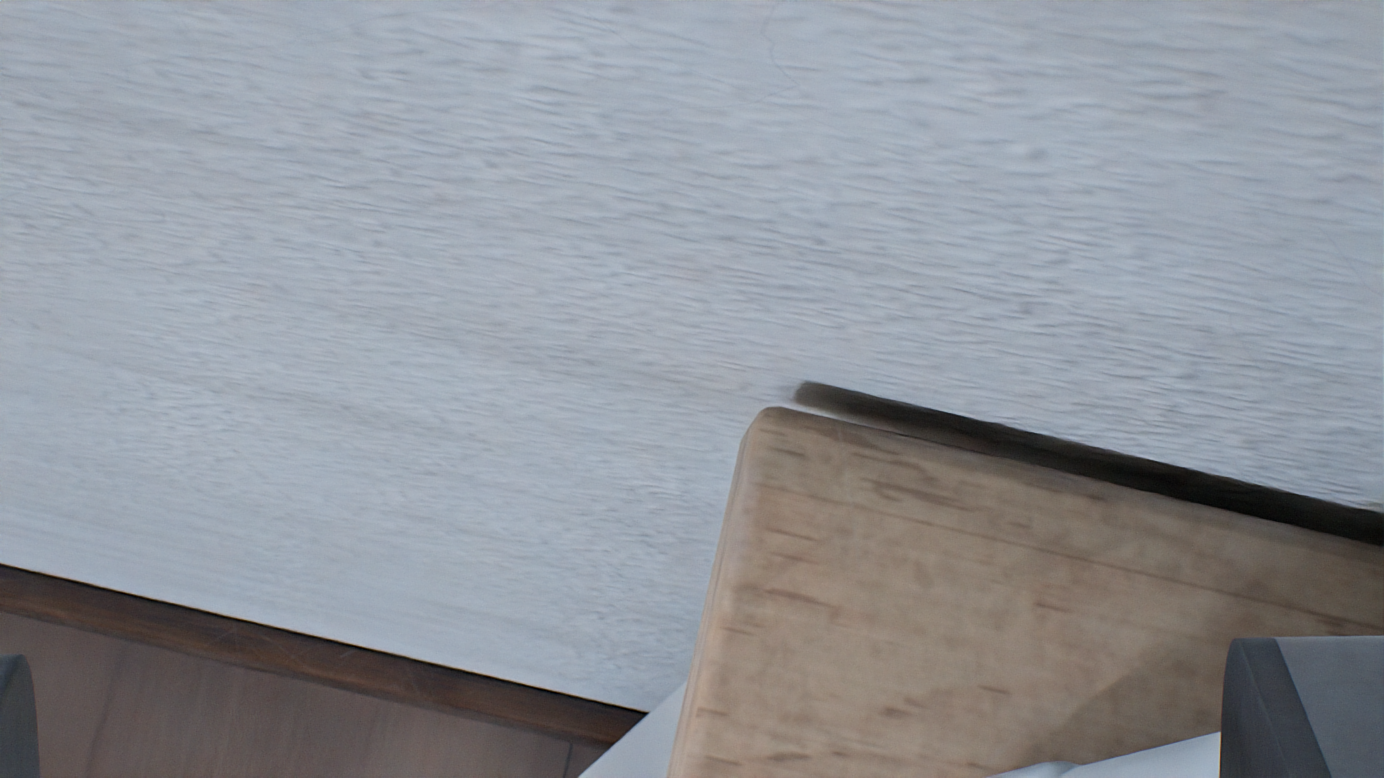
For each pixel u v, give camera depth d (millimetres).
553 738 1247
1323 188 352
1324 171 346
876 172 387
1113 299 422
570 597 899
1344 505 523
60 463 857
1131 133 348
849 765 512
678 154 399
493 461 682
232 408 691
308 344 592
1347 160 340
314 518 851
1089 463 537
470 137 414
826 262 438
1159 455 517
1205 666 516
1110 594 516
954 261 421
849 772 512
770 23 338
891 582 515
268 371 632
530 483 702
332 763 1242
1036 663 515
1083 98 339
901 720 513
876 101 357
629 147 401
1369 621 518
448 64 382
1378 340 412
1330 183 350
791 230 424
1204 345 436
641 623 923
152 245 532
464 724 1246
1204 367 449
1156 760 383
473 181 437
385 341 571
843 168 388
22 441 829
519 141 410
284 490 808
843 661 513
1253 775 174
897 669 514
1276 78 319
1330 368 433
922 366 490
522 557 834
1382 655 176
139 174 480
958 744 513
